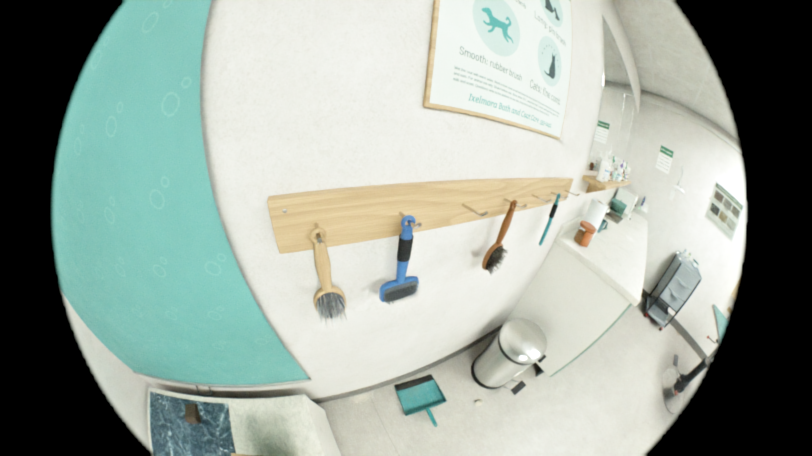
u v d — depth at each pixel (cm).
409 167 35.5
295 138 25.6
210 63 14.9
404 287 40.3
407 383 96.6
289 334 43.0
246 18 14.1
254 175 25.2
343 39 21.4
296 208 28.4
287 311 39.2
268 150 24.7
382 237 37.7
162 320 22.5
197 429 20.1
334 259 38.0
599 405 53.6
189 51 11.3
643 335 87.3
